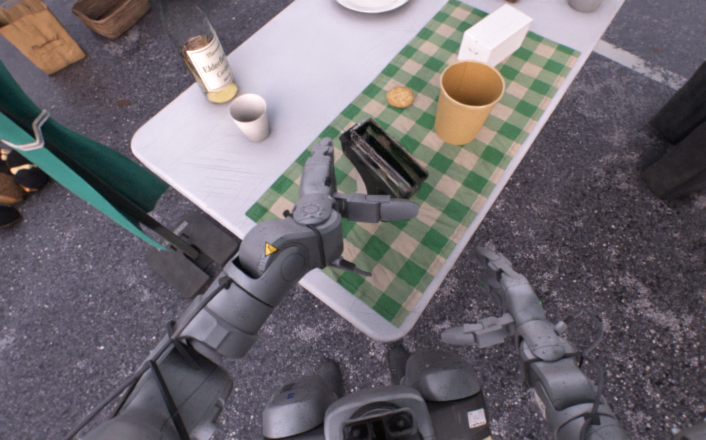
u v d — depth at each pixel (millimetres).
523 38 675
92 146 785
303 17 748
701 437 117
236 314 285
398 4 734
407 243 531
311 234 317
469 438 461
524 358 400
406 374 673
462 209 553
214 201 568
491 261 535
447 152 598
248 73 684
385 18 742
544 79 662
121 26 1840
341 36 722
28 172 1373
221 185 580
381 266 517
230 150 609
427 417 416
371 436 355
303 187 385
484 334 453
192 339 282
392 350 1147
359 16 746
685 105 1367
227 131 626
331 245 332
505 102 640
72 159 734
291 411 474
